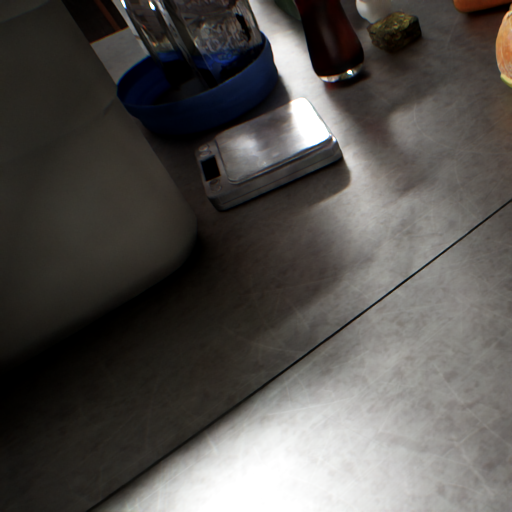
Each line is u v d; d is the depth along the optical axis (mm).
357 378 262
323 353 280
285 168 399
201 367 296
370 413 246
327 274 324
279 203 394
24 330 306
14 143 252
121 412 288
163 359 309
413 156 390
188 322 326
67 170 274
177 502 241
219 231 388
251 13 498
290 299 317
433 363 256
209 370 293
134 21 468
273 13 686
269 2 718
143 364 310
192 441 262
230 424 263
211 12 472
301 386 268
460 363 252
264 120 448
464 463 216
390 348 270
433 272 301
